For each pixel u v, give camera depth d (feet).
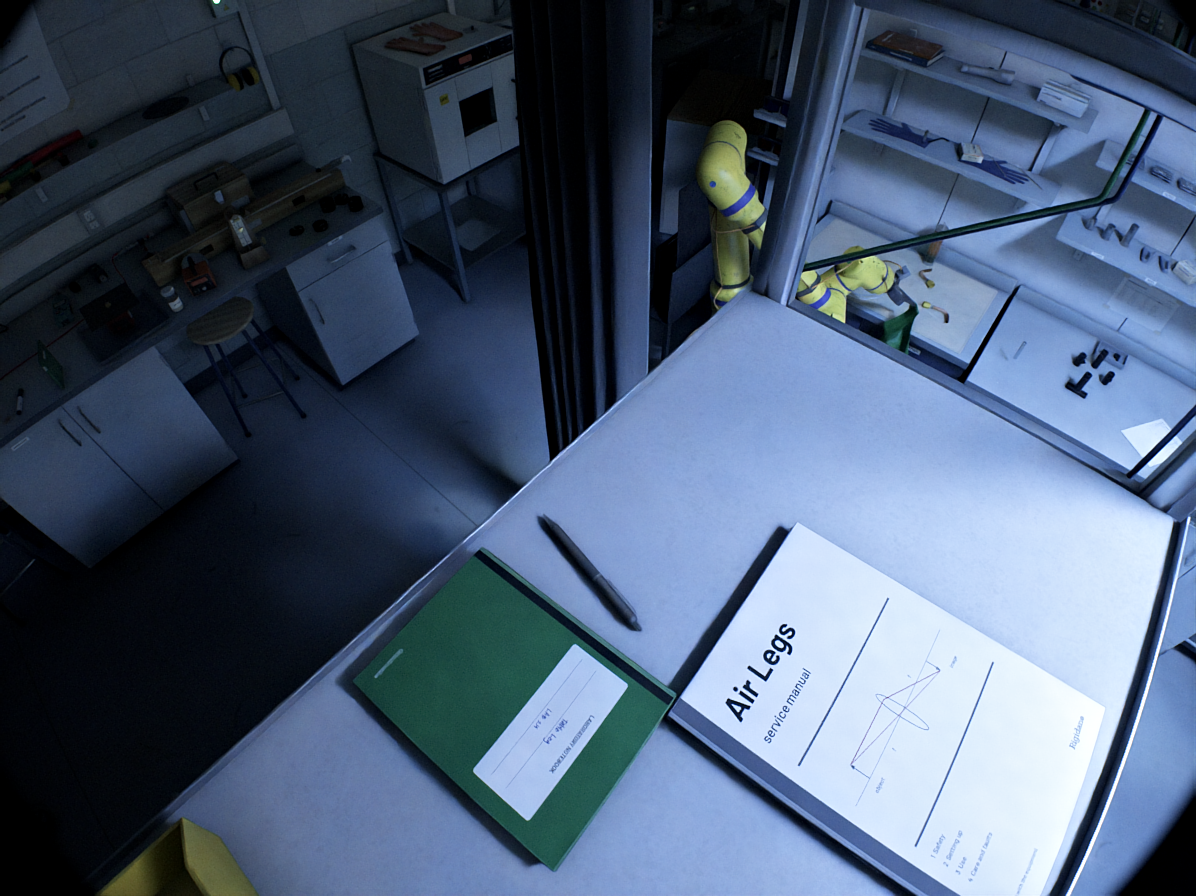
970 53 6.119
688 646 1.636
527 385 10.469
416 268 12.598
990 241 7.225
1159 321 6.290
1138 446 5.826
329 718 1.520
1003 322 7.032
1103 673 1.530
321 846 1.328
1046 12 1.327
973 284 7.478
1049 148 6.090
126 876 1.147
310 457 9.565
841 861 1.298
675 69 12.713
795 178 2.148
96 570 8.278
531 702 1.506
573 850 1.333
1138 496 1.952
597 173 3.643
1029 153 6.316
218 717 7.042
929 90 6.663
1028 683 1.494
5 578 8.129
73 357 6.936
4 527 7.796
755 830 1.350
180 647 7.593
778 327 2.424
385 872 1.298
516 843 1.343
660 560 1.797
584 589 1.744
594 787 1.380
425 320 11.568
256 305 10.595
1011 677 1.508
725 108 11.480
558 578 1.766
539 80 3.437
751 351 2.341
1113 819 5.991
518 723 1.474
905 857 1.262
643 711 1.489
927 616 1.627
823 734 1.446
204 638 7.683
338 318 9.332
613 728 1.464
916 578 1.742
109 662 7.418
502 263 12.651
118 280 7.895
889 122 7.042
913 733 1.436
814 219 2.306
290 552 8.507
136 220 8.297
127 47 7.025
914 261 7.773
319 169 8.949
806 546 1.773
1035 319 7.068
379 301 9.785
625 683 1.533
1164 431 5.940
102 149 6.835
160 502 8.405
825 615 1.640
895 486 1.944
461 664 1.567
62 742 6.694
